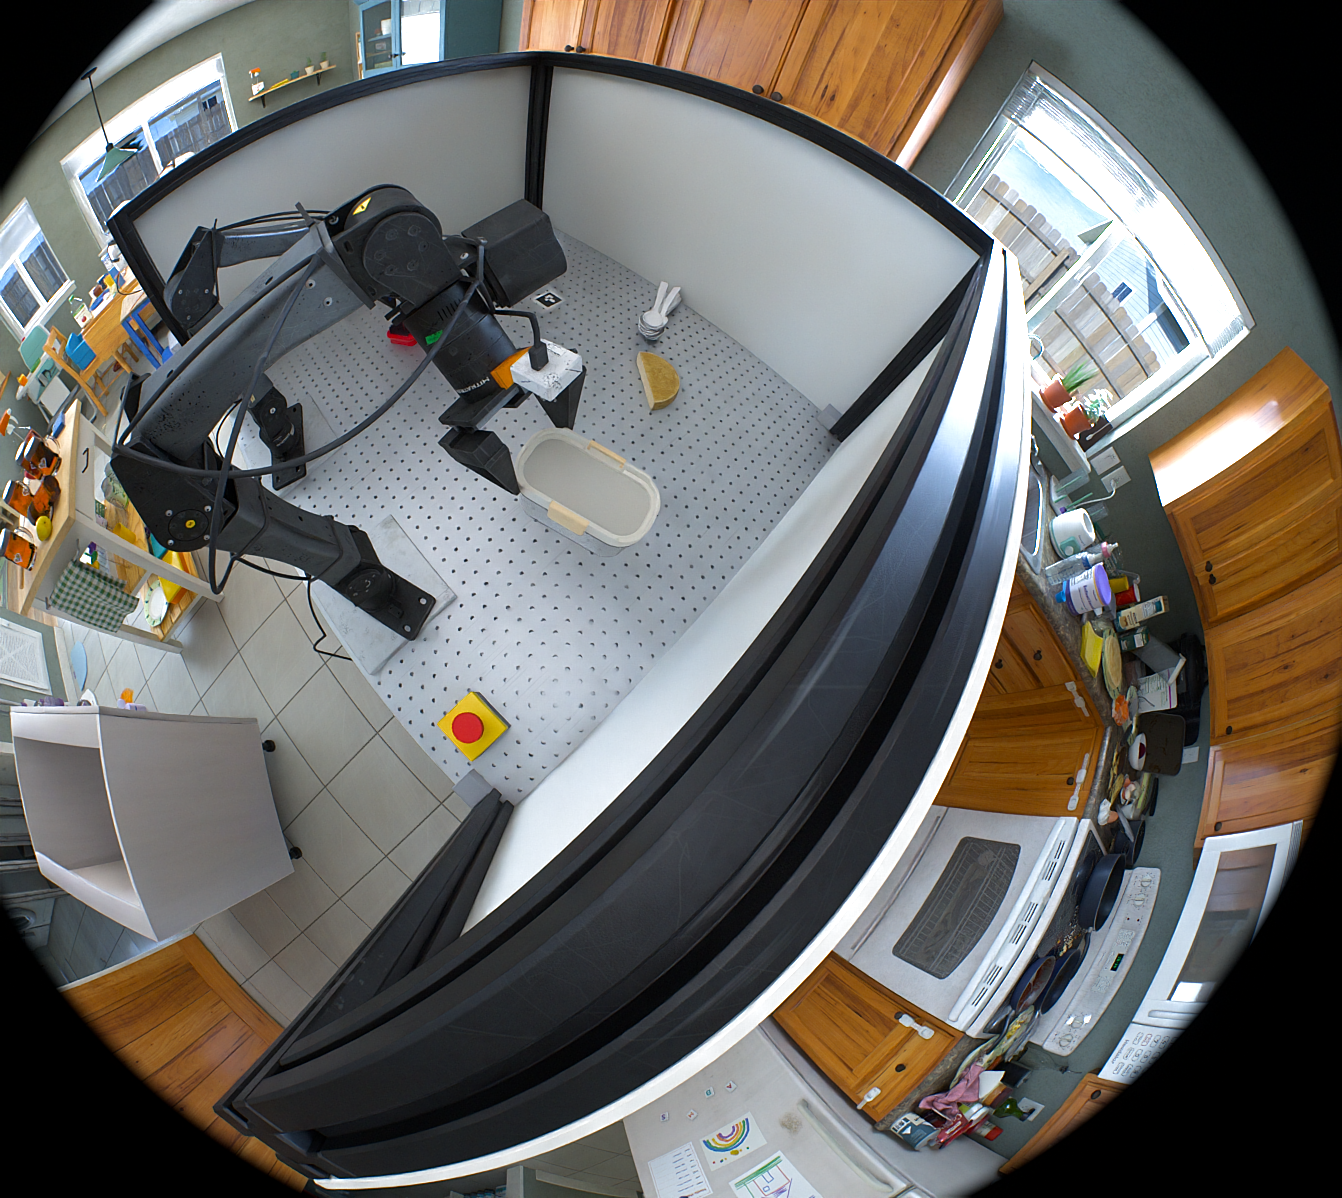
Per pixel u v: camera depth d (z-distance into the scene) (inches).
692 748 3.19
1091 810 22.77
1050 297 27.86
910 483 3.45
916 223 17.12
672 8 18.62
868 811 2.27
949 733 2.60
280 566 51.11
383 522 23.09
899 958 29.25
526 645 22.86
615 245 35.60
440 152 23.74
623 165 27.31
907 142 20.80
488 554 24.31
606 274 36.06
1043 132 12.82
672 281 34.86
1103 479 32.82
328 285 6.43
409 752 46.76
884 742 2.53
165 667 38.99
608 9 20.69
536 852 9.07
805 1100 13.85
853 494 13.51
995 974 16.25
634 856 2.10
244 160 11.03
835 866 2.10
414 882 8.39
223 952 21.40
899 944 31.80
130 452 4.18
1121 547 34.19
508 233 8.94
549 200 35.54
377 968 3.72
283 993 22.46
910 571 3.04
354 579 16.48
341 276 6.44
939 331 20.29
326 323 7.20
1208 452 13.70
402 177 23.42
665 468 28.66
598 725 21.78
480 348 10.84
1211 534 14.51
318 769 42.43
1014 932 19.17
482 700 19.95
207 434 6.52
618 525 16.10
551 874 2.74
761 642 3.89
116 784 11.47
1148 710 26.85
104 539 21.11
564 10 21.98
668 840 2.07
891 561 3.03
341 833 39.74
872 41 13.22
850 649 2.69
